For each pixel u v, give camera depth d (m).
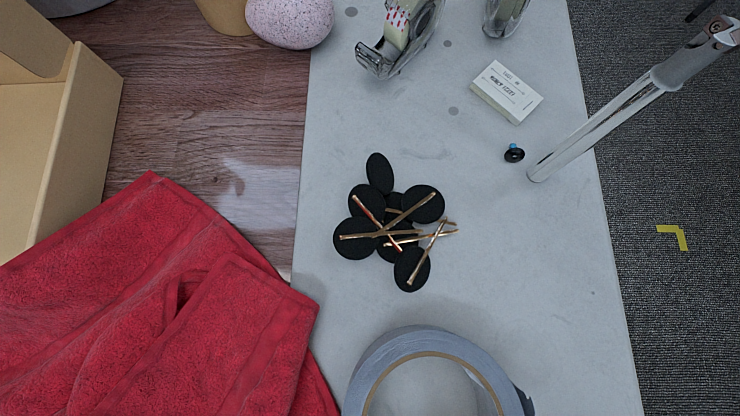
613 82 1.176
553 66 0.312
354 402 0.190
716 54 0.132
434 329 0.211
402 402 0.231
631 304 0.959
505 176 0.279
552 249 0.262
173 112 0.294
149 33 0.318
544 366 0.238
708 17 1.261
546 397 0.232
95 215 0.240
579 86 0.306
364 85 0.305
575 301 0.251
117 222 0.240
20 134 0.285
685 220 1.032
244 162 0.281
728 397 0.892
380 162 0.261
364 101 0.300
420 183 0.277
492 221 0.268
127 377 0.199
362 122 0.293
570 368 0.237
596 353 0.240
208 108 0.295
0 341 0.224
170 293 0.222
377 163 0.257
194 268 0.239
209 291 0.234
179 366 0.215
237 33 0.313
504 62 0.313
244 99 0.298
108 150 0.279
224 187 0.274
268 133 0.288
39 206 0.220
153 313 0.217
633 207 1.043
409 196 0.262
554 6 0.332
